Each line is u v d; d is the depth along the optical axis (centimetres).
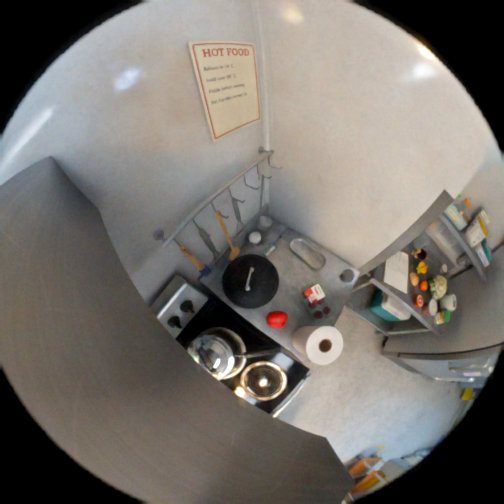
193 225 46.6
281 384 50.6
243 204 63.6
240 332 62.6
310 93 25.6
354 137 29.0
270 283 69.2
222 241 66.7
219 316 66.5
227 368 46.4
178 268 51.5
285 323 57.8
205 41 9.7
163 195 31.9
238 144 40.6
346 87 18.1
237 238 72.6
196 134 28.4
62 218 6.5
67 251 5.5
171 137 24.3
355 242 59.8
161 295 45.3
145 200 28.6
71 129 7.4
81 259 6.8
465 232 24.9
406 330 76.0
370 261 60.0
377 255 54.3
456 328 27.3
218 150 36.6
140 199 27.4
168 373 5.9
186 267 55.1
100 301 6.1
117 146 16.7
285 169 56.6
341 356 117.8
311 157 44.7
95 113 9.2
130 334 6.3
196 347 49.9
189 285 48.6
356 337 123.7
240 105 30.0
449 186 14.0
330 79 18.6
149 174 25.9
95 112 9.1
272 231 88.2
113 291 8.2
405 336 81.3
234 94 26.1
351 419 76.0
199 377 7.5
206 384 7.2
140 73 9.4
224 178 45.6
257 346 59.2
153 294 46.4
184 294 48.2
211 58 14.4
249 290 67.6
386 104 14.8
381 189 34.7
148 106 15.9
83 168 13.5
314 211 64.6
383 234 45.3
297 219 77.0
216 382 8.2
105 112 10.6
